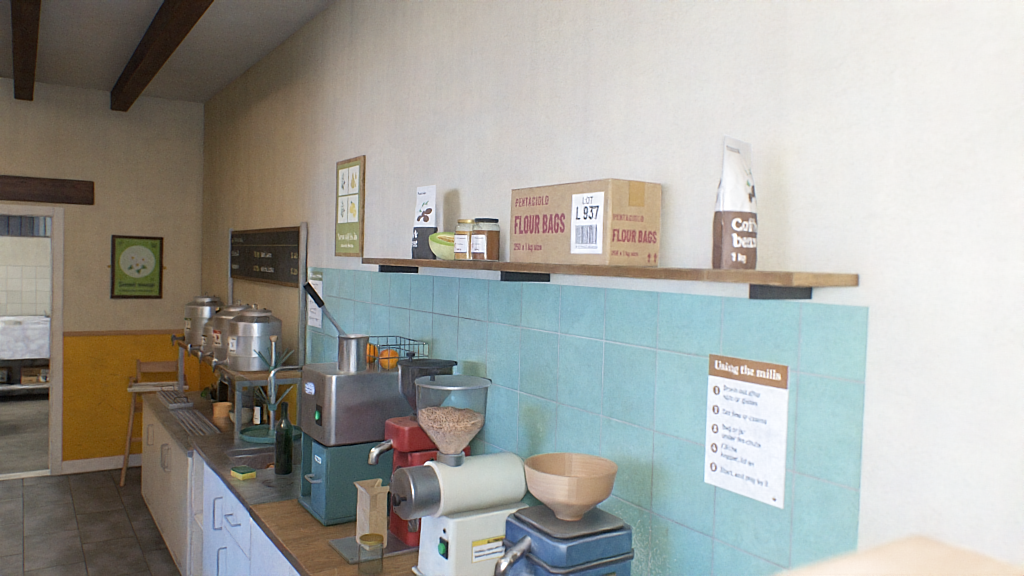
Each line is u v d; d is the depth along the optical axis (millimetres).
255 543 2755
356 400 2644
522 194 2048
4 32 4539
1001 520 1209
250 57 4952
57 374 6039
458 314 2700
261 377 4028
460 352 2686
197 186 6537
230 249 5538
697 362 1746
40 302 9382
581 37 2124
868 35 1404
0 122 5769
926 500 1310
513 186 2414
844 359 1435
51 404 6028
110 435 6267
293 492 2970
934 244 1300
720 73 1701
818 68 1492
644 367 1894
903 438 1344
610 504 2000
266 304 4830
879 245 1384
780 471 1551
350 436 2639
